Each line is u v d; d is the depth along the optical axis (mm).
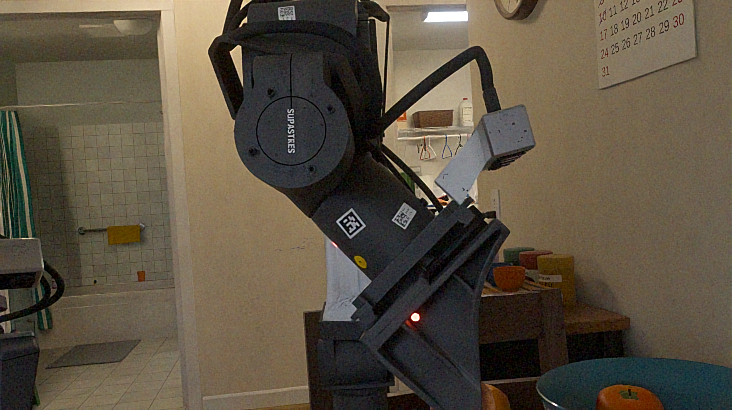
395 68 6273
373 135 380
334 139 313
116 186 5898
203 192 3271
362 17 399
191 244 3265
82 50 5480
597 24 1297
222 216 3286
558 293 1005
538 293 1002
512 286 1295
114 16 3246
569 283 1371
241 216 3300
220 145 3281
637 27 1161
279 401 3326
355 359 684
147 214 5940
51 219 5819
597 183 1349
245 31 365
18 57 5582
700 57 1006
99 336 5174
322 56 319
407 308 344
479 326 997
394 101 3540
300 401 3342
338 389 737
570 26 1420
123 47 5466
